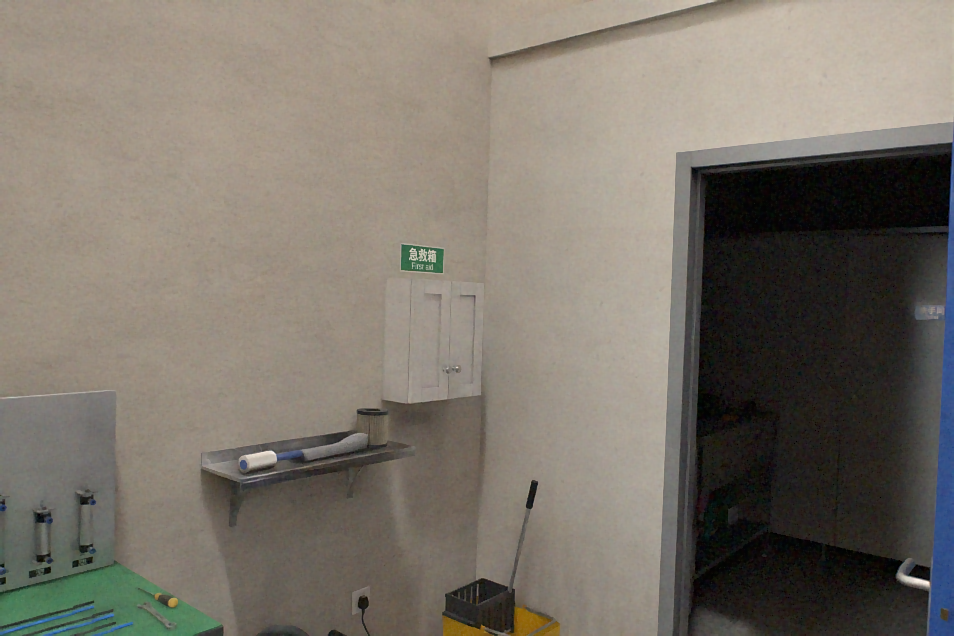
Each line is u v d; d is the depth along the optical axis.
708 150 2.516
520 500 3.051
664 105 2.631
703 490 3.589
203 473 2.182
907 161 4.957
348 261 2.582
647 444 2.673
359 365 2.641
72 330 1.880
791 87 2.343
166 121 2.051
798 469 4.461
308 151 2.431
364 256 2.639
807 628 3.456
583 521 2.850
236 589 2.284
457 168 3.009
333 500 2.573
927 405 4.016
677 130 2.599
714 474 3.691
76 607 1.639
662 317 2.636
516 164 3.068
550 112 2.956
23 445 1.725
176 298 2.095
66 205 1.856
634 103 2.710
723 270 4.771
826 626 3.484
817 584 4.022
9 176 1.754
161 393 2.072
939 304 3.980
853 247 4.264
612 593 2.766
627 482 2.726
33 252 1.802
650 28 2.667
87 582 1.785
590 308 2.832
